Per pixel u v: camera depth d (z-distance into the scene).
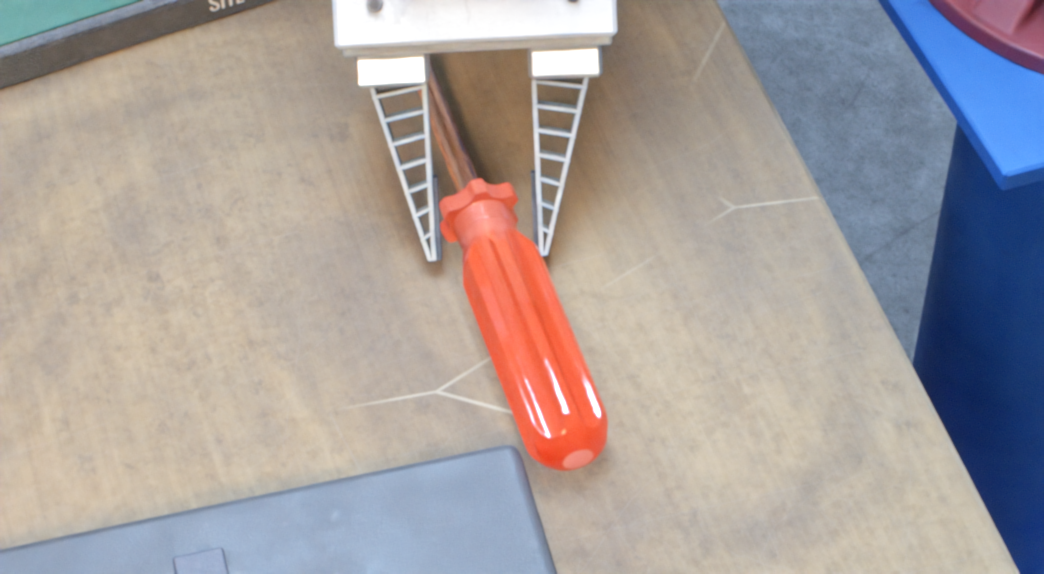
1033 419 1.342
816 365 0.917
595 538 0.871
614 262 0.942
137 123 0.976
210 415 0.896
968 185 1.233
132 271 0.933
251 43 1.003
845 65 2.051
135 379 0.904
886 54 2.060
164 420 0.894
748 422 0.902
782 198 0.963
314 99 0.986
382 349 0.915
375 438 0.892
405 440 0.892
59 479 0.878
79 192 0.955
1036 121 1.052
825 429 0.901
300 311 0.924
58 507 0.871
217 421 0.894
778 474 0.889
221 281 0.931
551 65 0.901
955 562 0.871
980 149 1.050
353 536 0.845
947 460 0.895
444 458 0.866
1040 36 1.068
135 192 0.955
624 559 0.867
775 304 0.933
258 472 0.882
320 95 0.987
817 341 0.924
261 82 0.990
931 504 0.884
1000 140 1.045
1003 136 1.046
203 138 0.972
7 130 0.973
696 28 1.015
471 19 0.879
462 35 0.881
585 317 0.926
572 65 0.901
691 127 0.983
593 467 0.888
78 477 0.879
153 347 0.912
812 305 0.933
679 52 1.006
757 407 0.906
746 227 0.954
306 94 0.987
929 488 0.888
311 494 0.855
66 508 0.871
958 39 1.078
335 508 0.852
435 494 0.856
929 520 0.880
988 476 1.392
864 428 0.902
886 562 0.870
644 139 0.978
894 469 0.892
